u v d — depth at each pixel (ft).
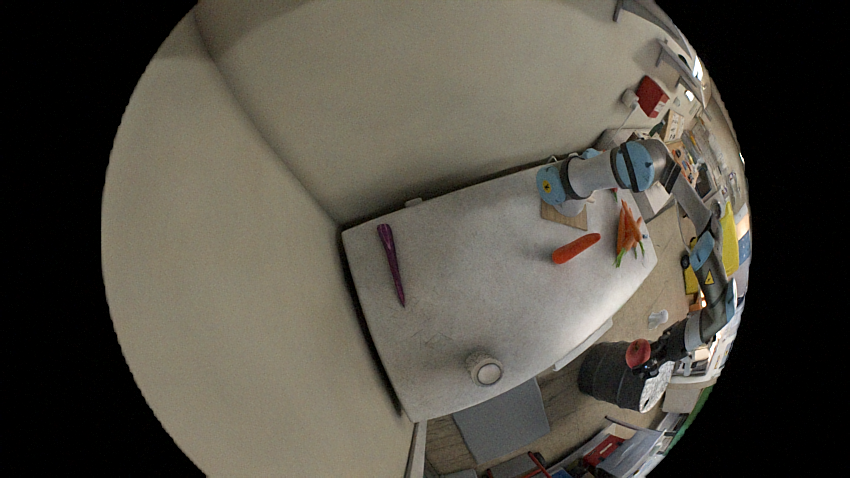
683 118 1.953
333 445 0.537
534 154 2.395
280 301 0.814
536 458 2.489
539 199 1.988
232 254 0.575
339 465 0.449
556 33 0.787
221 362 0.315
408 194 2.325
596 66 1.057
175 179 0.282
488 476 2.631
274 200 1.035
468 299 1.720
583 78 1.235
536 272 1.763
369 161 1.646
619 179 0.796
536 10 0.618
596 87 1.347
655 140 0.611
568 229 1.878
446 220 1.942
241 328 0.487
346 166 1.590
